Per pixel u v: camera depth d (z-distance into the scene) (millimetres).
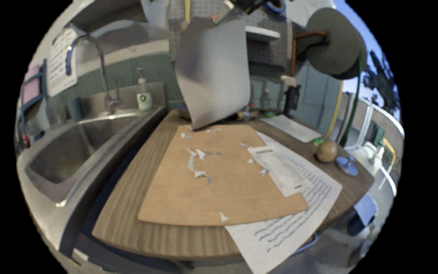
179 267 535
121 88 483
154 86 498
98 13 225
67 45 279
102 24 306
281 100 575
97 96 481
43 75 266
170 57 437
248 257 82
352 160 152
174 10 332
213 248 93
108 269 110
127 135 268
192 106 272
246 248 90
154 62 459
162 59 457
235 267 536
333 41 221
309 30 314
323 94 553
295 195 136
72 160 351
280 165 193
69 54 164
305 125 384
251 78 519
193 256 87
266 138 290
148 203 132
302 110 604
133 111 471
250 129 330
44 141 240
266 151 234
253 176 175
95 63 408
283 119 424
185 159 214
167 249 90
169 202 137
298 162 201
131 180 170
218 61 285
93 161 167
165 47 432
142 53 432
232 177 175
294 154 226
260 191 149
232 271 512
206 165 200
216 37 256
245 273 488
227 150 240
